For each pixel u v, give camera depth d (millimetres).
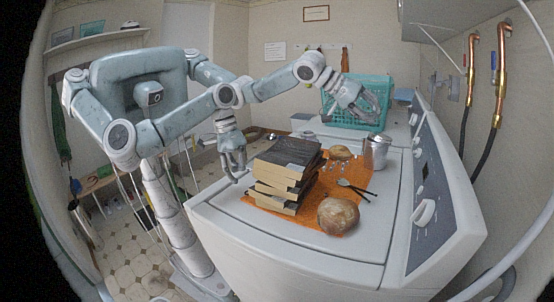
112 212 1077
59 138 583
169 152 2197
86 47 838
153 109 542
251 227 425
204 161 2469
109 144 239
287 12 2900
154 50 478
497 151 316
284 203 449
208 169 2385
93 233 631
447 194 284
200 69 673
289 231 419
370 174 645
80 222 518
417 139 709
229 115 484
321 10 2675
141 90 437
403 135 988
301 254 353
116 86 364
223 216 450
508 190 226
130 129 285
